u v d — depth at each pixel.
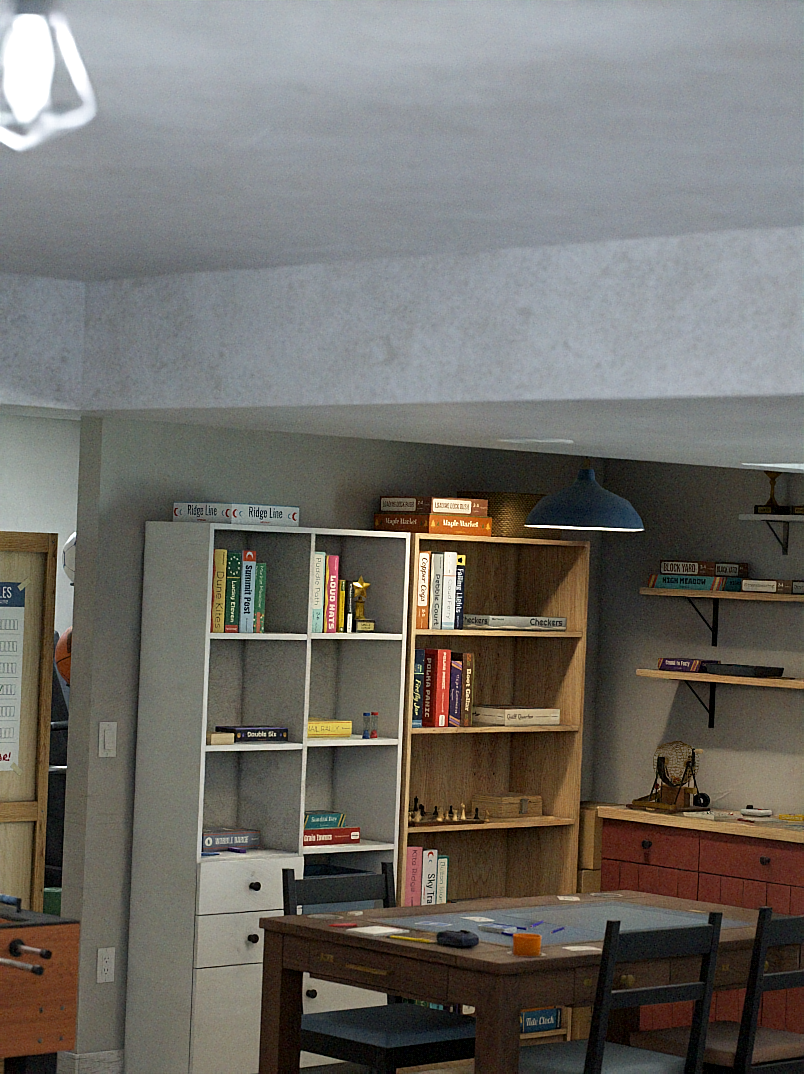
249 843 9.216
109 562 9.050
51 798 11.930
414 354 5.254
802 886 9.377
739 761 10.111
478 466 10.190
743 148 3.772
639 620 10.494
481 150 3.885
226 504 8.969
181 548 8.982
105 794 9.059
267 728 9.127
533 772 10.210
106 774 9.060
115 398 5.939
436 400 5.205
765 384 4.621
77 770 9.053
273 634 9.070
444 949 7.175
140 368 5.878
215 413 5.953
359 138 3.819
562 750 10.106
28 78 2.331
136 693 9.137
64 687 11.563
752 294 4.649
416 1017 7.859
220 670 9.342
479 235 4.890
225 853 9.067
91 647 9.020
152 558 9.093
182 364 5.773
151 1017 9.013
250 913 9.002
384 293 5.322
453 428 6.197
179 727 8.958
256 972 9.024
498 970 6.971
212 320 5.705
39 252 5.463
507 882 10.289
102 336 5.980
